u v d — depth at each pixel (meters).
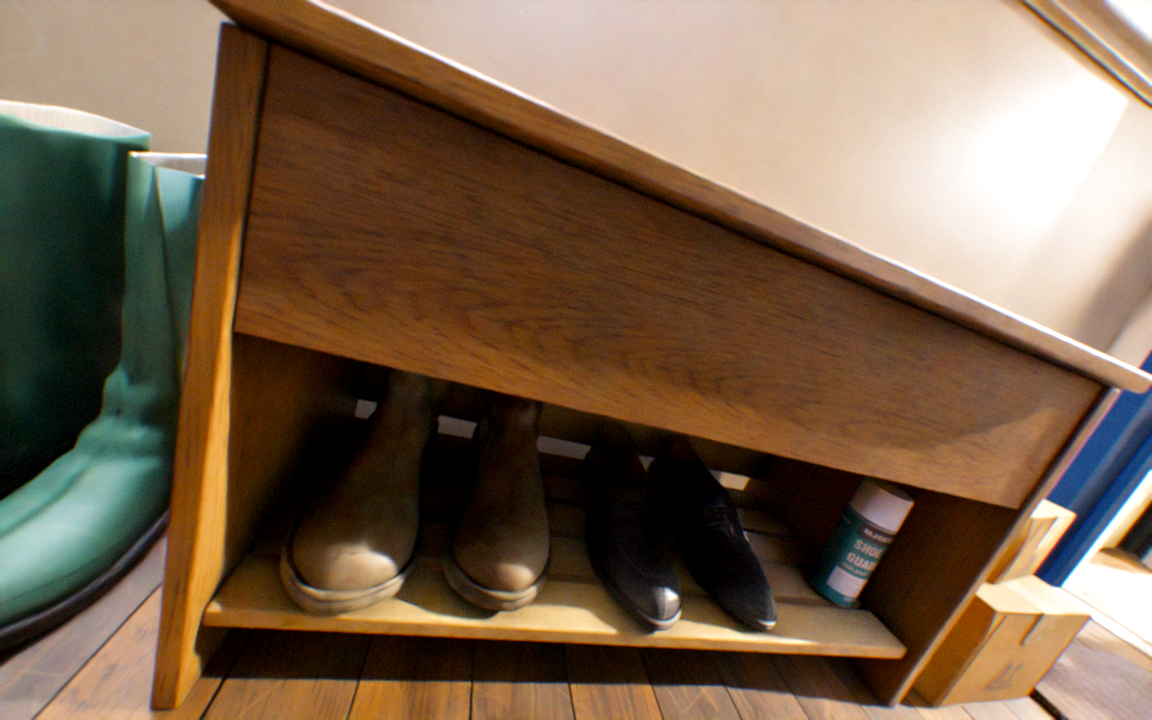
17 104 0.338
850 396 0.303
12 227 0.308
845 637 0.429
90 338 0.382
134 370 0.343
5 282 0.318
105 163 0.343
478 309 0.227
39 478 0.312
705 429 0.285
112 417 0.339
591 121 0.521
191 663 0.263
